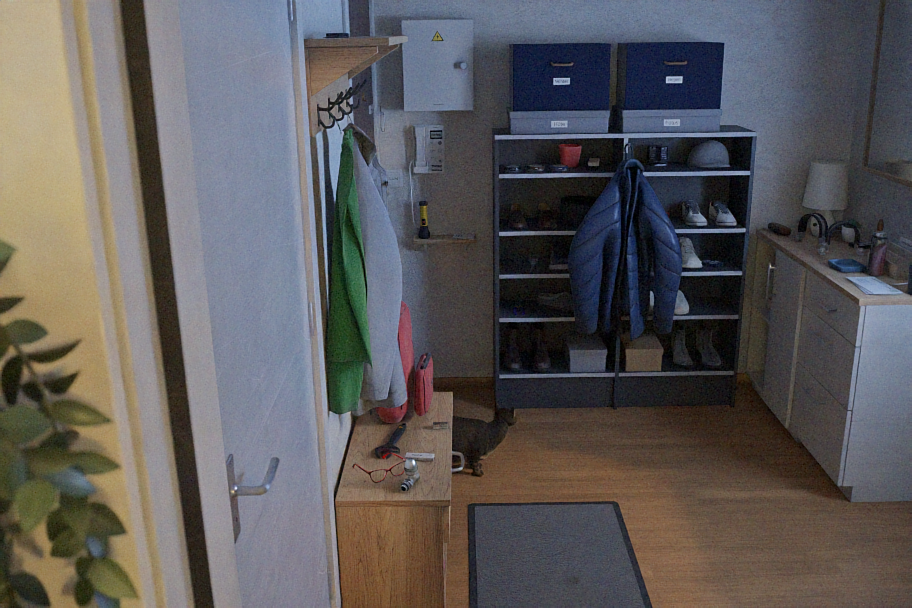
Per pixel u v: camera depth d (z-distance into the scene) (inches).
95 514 15.01
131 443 18.08
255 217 66.90
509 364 165.77
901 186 145.25
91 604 18.66
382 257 102.51
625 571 116.98
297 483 81.90
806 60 159.69
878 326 124.42
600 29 158.25
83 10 15.64
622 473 143.29
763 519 128.96
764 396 162.33
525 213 167.57
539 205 165.66
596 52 148.68
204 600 21.33
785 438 154.17
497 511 132.28
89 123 16.25
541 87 150.36
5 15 15.05
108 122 16.62
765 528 126.62
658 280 151.93
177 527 20.27
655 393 167.46
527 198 166.70
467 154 165.10
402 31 154.68
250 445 64.25
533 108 151.42
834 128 163.36
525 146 163.76
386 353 104.53
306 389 87.40
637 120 151.69
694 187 165.95
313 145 93.07
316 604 90.85
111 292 17.23
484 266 171.61
